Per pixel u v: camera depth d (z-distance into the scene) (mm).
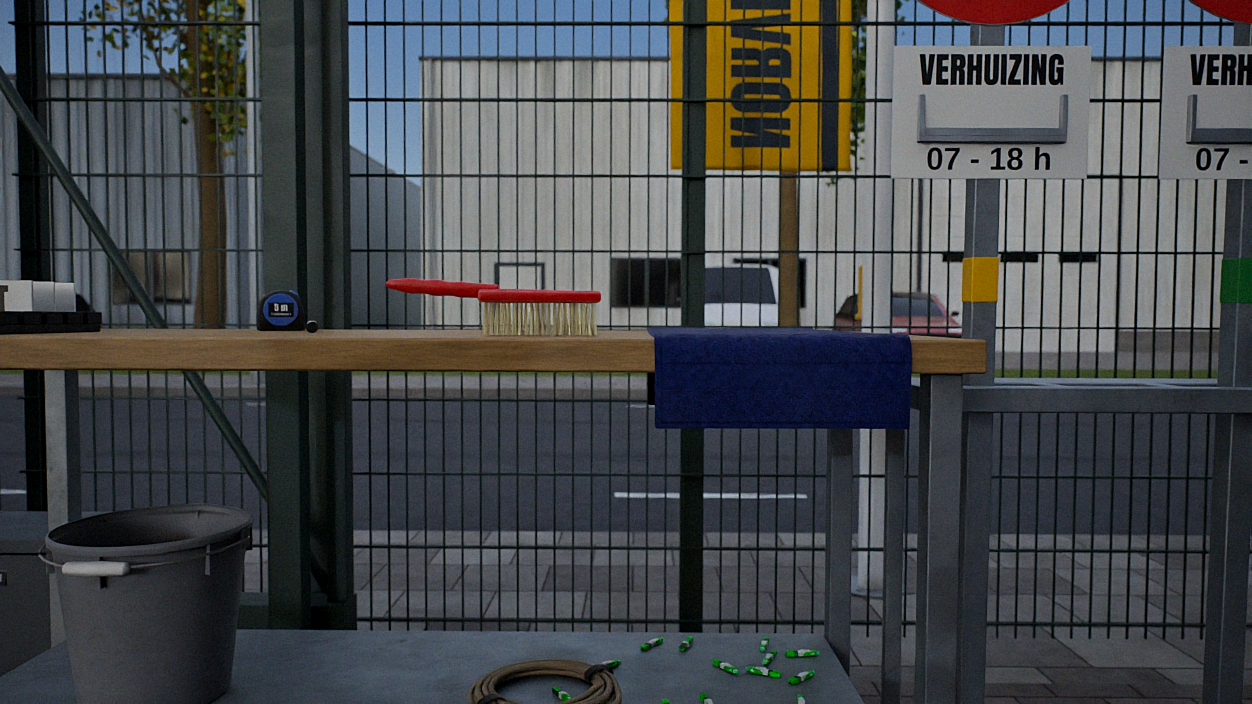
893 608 1537
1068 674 2222
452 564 3187
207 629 1294
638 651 1528
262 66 1989
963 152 1339
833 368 1009
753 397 1010
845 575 1575
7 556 1774
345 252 2126
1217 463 1396
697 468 2366
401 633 1611
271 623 2043
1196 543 3523
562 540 3534
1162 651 2378
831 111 2857
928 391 1046
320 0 2189
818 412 1011
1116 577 3056
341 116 2101
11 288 1190
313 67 2196
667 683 1395
